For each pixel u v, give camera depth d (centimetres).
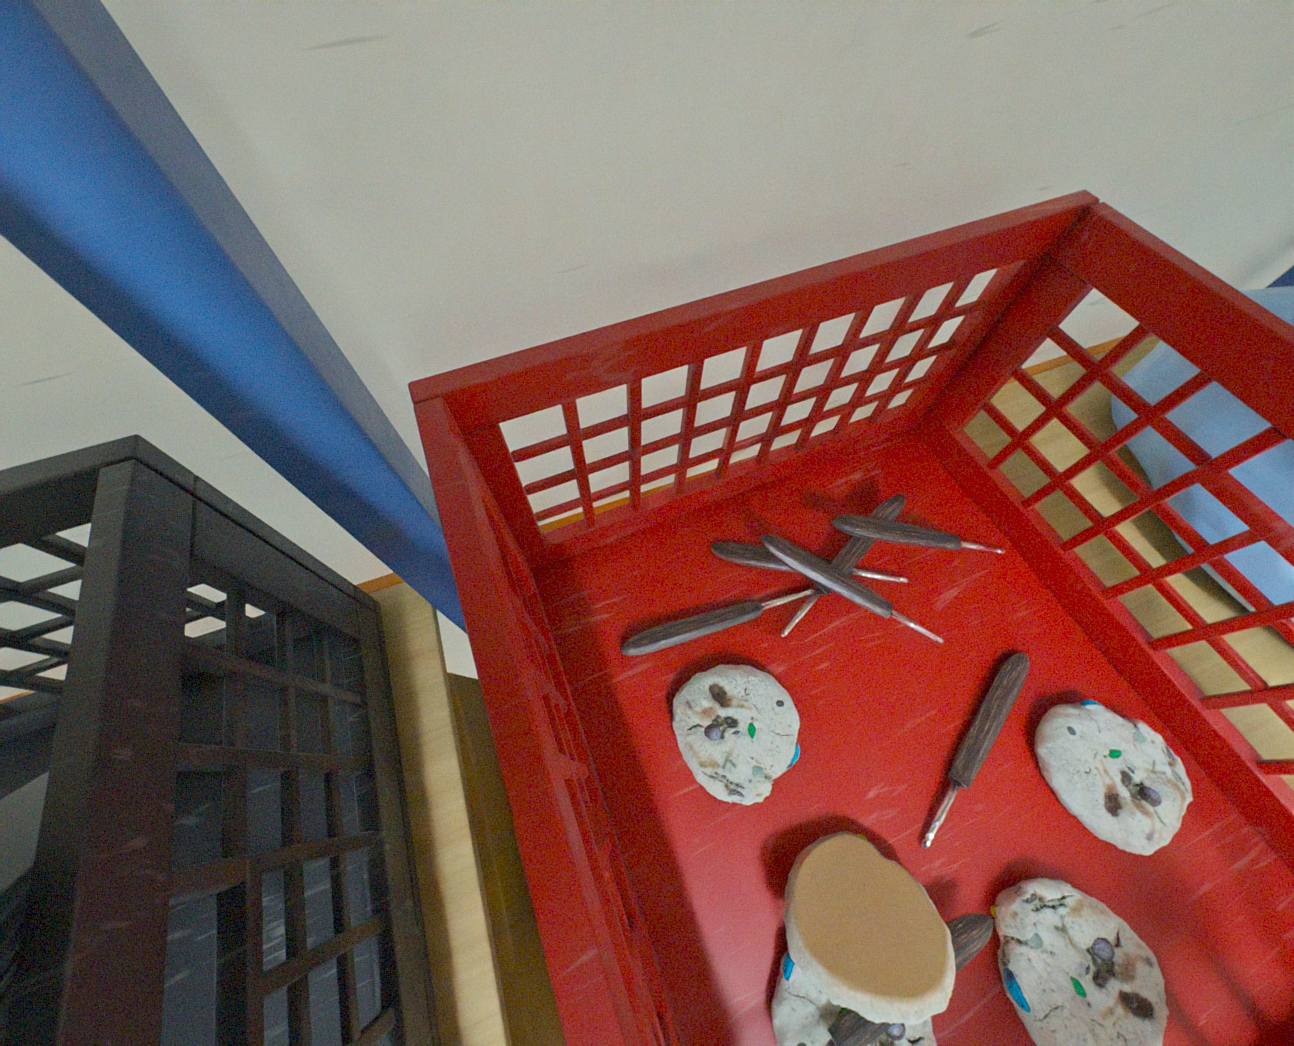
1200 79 28.3
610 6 16.5
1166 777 27.9
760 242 26.7
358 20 14.7
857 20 19.5
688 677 32.1
